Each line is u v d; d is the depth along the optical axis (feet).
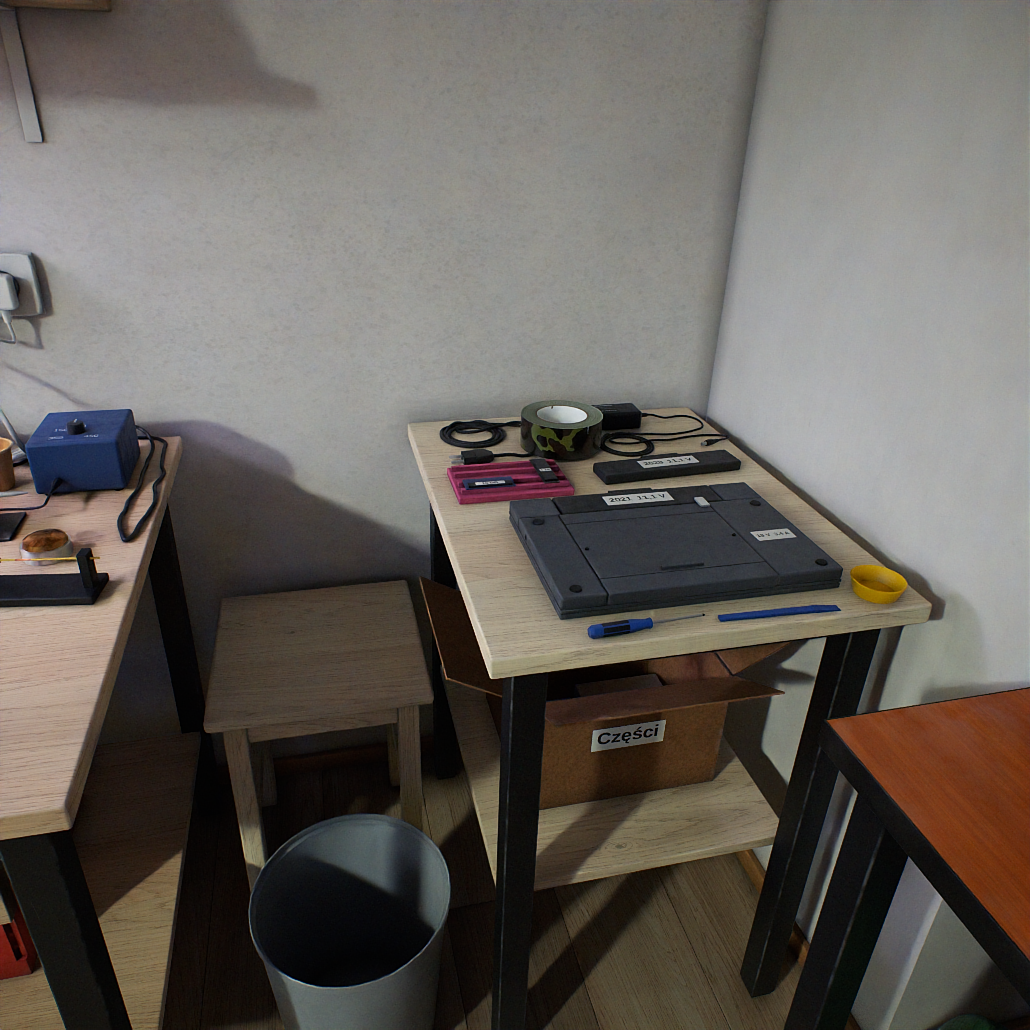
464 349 4.311
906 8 3.027
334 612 4.407
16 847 2.125
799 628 2.809
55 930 2.288
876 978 3.689
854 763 2.226
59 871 2.196
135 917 3.584
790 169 3.821
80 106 3.426
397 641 4.192
